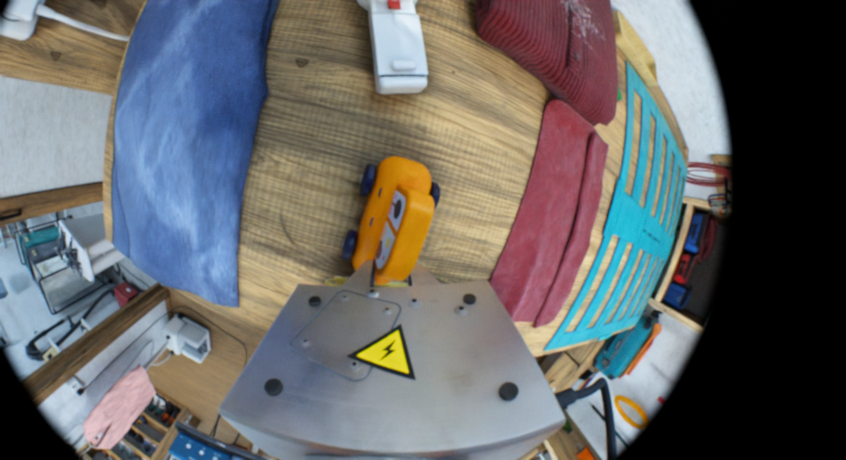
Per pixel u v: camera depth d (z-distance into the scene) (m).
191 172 0.186
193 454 0.276
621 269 0.209
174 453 0.241
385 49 0.157
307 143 0.198
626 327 0.232
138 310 0.898
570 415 0.556
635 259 0.201
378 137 0.195
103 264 0.683
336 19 0.181
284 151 0.199
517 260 0.205
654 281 0.216
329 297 0.093
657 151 0.169
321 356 0.060
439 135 0.193
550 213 0.197
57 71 0.099
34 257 0.553
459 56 0.182
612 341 0.486
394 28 0.154
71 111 0.392
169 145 0.182
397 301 0.085
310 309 0.085
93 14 0.115
